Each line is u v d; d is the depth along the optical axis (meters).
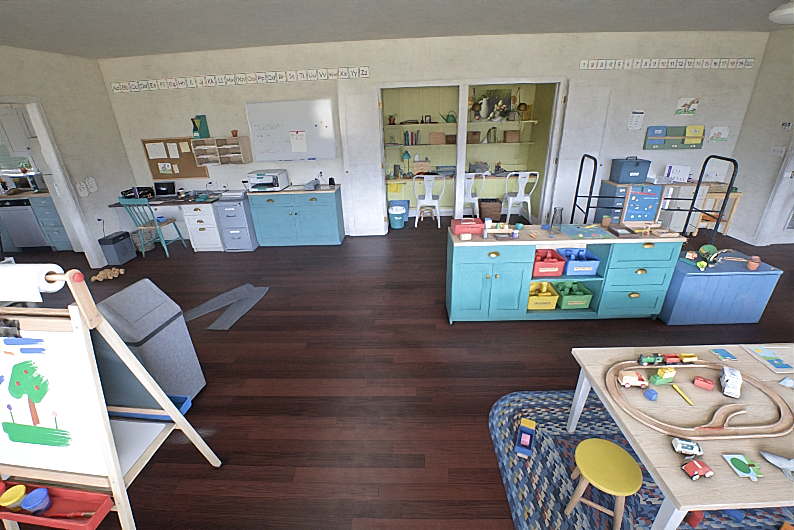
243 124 4.649
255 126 4.645
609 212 4.618
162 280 3.971
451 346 2.666
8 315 1.139
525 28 3.825
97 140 4.372
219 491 1.665
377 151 4.644
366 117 4.480
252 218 4.753
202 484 1.699
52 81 3.766
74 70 4.035
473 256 2.661
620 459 1.428
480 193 5.873
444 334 2.814
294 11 2.912
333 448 1.875
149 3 2.484
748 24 3.635
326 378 2.388
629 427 1.300
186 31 3.334
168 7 2.604
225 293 3.602
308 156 4.790
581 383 1.747
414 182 5.355
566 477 1.664
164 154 4.834
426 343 2.713
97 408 1.110
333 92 4.453
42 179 4.941
